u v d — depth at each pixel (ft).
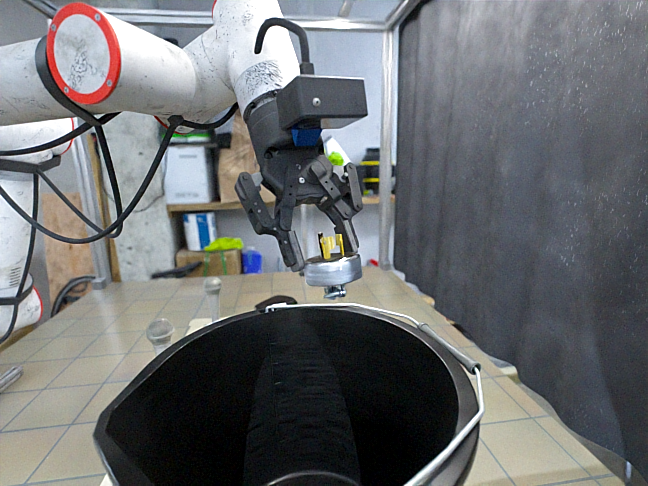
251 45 1.123
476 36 2.650
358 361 1.542
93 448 1.883
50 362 2.730
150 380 1.106
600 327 1.734
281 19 0.951
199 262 6.200
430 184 3.634
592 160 1.769
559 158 1.952
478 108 2.703
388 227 4.821
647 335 1.583
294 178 1.087
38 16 6.205
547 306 2.106
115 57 0.909
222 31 1.172
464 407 0.930
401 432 1.375
